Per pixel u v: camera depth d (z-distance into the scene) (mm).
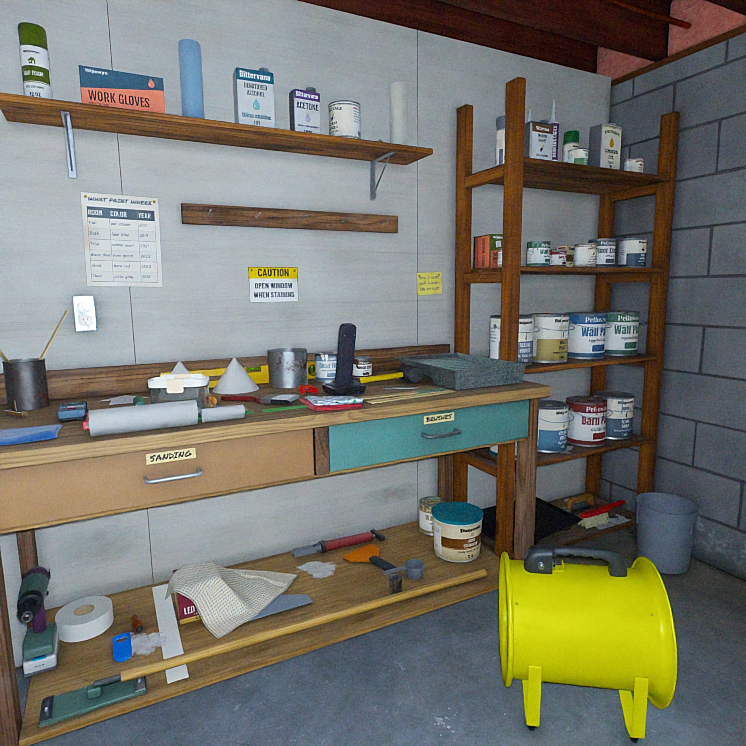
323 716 1476
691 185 2194
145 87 1513
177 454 1260
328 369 1847
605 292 2556
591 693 1548
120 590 1781
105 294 1648
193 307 1771
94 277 1628
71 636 1510
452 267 2219
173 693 1326
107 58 1572
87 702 1273
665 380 2365
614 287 2564
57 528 1671
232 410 1318
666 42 2287
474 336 2317
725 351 2124
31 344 1577
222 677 1380
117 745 1389
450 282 2224
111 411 1187
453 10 2254
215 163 1745
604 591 1405
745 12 1912
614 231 2539
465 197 2123
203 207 1727
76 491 1172
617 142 2133
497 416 1697
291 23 1798
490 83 2189
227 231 1790
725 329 2118
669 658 1309
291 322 1932
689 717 1457
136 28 1596
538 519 2357
